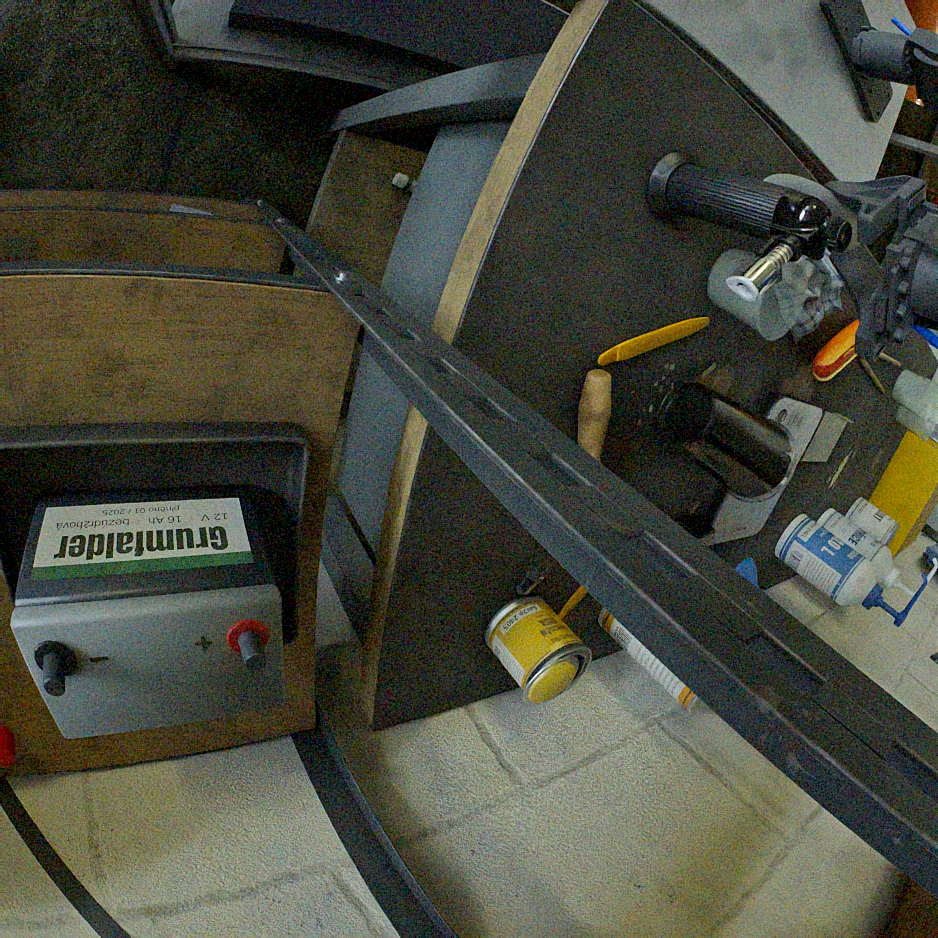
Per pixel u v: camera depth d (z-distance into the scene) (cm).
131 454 19.2
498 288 30.0
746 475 50.7
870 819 10.0
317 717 41.8
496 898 35.3
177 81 43.5
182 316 18.6
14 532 13.9
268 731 37.0
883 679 96.4
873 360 34.6
